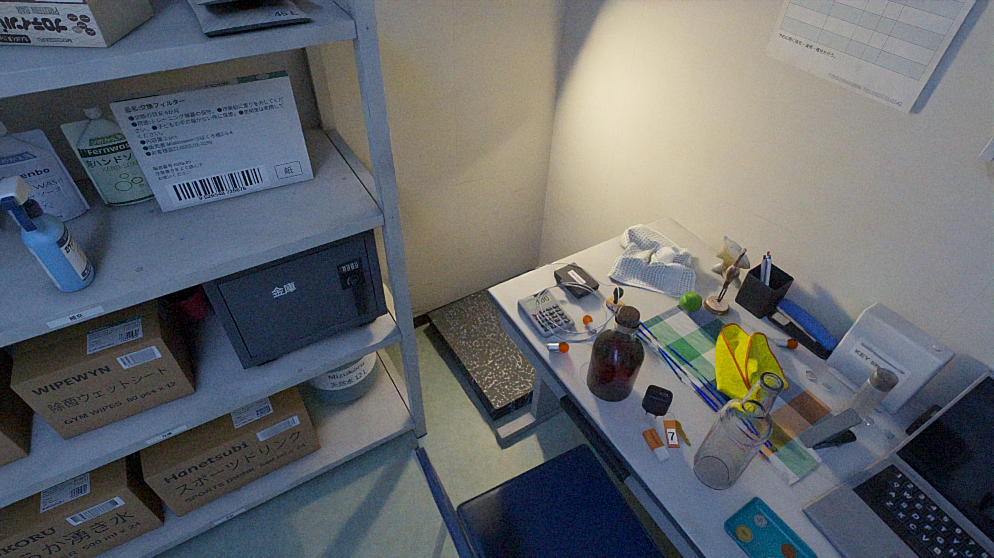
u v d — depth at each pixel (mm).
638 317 926
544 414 1794
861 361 1055
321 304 1245
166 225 1072
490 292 1258
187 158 1056
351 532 1537
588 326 1171
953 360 991
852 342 1059
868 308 1018
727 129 1243
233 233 1060
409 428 1695
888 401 1035
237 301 1117
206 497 1467
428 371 1958
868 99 965
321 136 1350
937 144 897
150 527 1419
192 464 1360
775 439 995
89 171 1058
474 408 1850
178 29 801
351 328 1396
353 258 1212
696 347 1151
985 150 783
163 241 1036
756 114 1166
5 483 1072
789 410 1042
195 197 1112
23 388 1021
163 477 1332
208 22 794
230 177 1119
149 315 1146
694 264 1352
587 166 1755
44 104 1071
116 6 755
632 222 1654
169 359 1146
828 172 1073
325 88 1311
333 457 1597
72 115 1107
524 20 1533
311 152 1292
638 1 1340
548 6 1547
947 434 889
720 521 882
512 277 2209
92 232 1050
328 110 1349
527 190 1974
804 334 1179
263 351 1238
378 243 1751
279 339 1242
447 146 1660
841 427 939
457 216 1866
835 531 861
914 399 1072
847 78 978
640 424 1011
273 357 1266
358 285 1234
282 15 825
